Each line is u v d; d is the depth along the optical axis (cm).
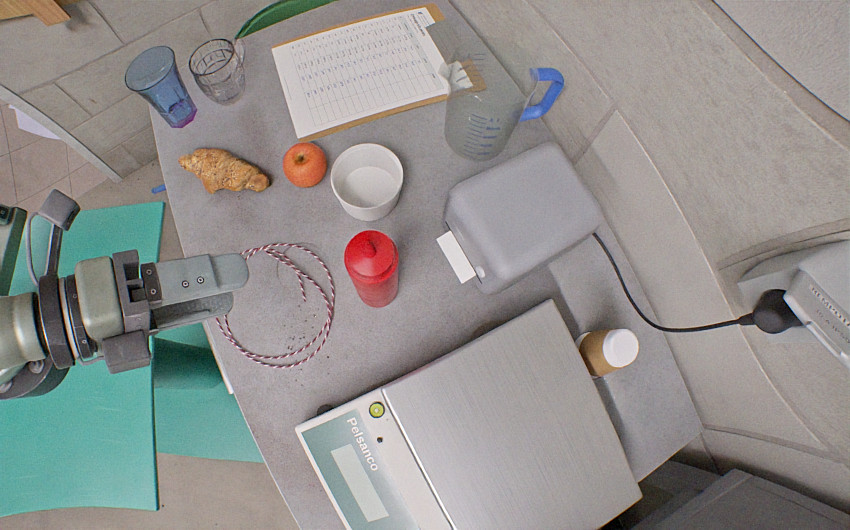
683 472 57.1
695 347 53.4
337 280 60.0
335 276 60.1
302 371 56.6
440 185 63.9
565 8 49.6
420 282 60.0
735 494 45.6
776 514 41.3
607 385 55.9
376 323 58.4
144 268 27.6
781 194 32.5
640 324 58.3
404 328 58.3
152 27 104.7
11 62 93.0
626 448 53.3
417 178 64.1
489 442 43.5
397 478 45.6
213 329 57.9
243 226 62.0
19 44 90.4
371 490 46.3
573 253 61.2
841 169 28.5
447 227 56.9
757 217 35.7
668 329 48.8
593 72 51.8
